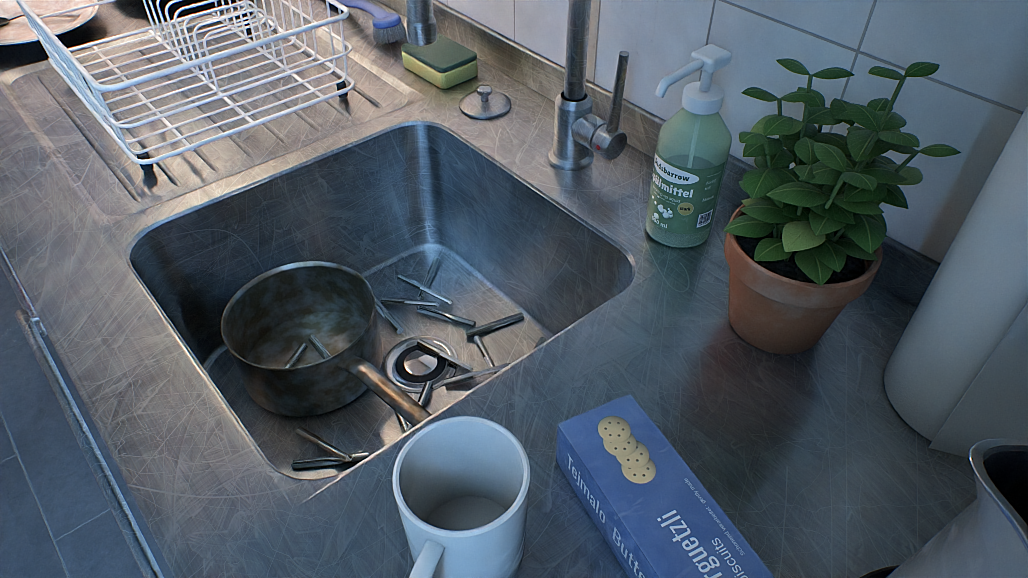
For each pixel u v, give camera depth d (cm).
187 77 96.7
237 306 84.6
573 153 83.2
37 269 72.2
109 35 109.9
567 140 82.1
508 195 86.5
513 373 62.4
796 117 69.1
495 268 95.9
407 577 49.6
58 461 160.9
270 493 54.2
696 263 72.5
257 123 88.2
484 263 97.7
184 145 89.4
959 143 58.8
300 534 51.9
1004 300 47.6
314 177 87.4
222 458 56.4
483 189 90.2
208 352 89.0
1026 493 36.6
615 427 52.4
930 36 56.8
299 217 88.8
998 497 30.3
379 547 51.1
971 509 33.6
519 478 47.1
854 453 56.5
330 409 82.6
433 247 103.8
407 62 101.0
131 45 108.9
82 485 156.6
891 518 52.6
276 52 107.3
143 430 58.4
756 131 55.2
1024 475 34.0
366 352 82.2
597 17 83.2
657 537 46.3
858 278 56.0
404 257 102.5
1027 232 44.7
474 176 90.6
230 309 83.2
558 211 80.1
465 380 85.2
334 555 50.7
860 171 50.9
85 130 91.4
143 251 77.1
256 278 86.3
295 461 77.4
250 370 78.3
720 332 65.7
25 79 101.3
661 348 64.4
